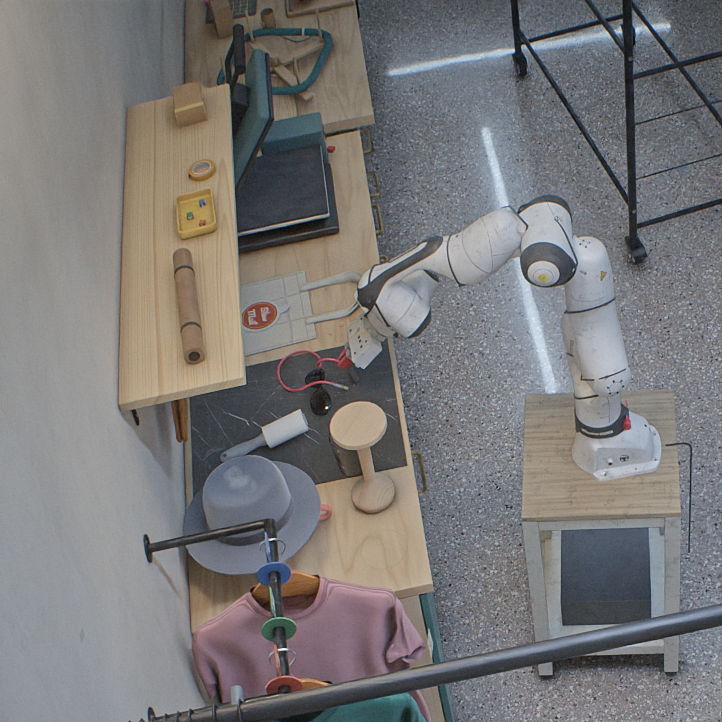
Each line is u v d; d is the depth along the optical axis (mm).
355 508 3300
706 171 5244
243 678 3109
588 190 5220
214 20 4596
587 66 5677
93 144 2868
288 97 4357
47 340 2268
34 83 2393
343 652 3076
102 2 3167
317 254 3814
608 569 3920
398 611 2997
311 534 3102
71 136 2658
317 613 2951
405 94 5650
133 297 2930
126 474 2738
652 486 3530
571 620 3928
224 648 3009
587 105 5522
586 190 5221
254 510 3028
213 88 3347
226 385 2777
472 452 4529
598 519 3508
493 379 4703
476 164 5353
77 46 2816
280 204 3805
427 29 5917
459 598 4213
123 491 2685
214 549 3096
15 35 2285
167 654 2842
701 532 4291
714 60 5653
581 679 4028
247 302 3722
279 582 2740
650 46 5734
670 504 3495
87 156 2790
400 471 3354
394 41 5882
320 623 2977
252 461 3082
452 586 4240
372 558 3215
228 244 3001
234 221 3045
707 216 5097
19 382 2062
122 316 2900
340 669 3115
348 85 4394
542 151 5371
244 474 3066
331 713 2790
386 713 2846
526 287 4942
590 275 3101
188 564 3243
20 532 1951
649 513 3484
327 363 3570
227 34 4619
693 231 5055
